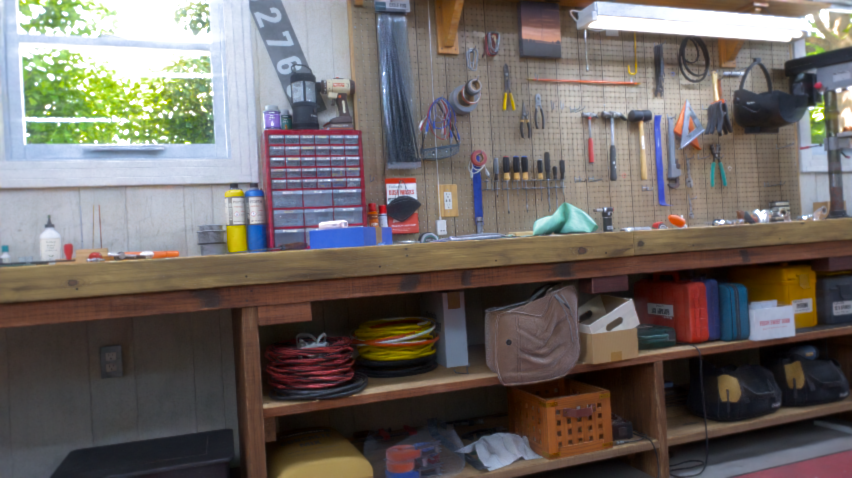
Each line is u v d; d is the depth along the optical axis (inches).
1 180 88.57
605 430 90.03
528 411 91.63
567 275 87.23
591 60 121.35
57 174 91.07
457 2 105.14
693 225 128.38
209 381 97.62
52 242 88.30
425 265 79.64
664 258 92.79
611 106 122.58
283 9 102.86
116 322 93.54
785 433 110.31
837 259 104.68
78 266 66.69
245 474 84.76
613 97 122.79
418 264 79.33
